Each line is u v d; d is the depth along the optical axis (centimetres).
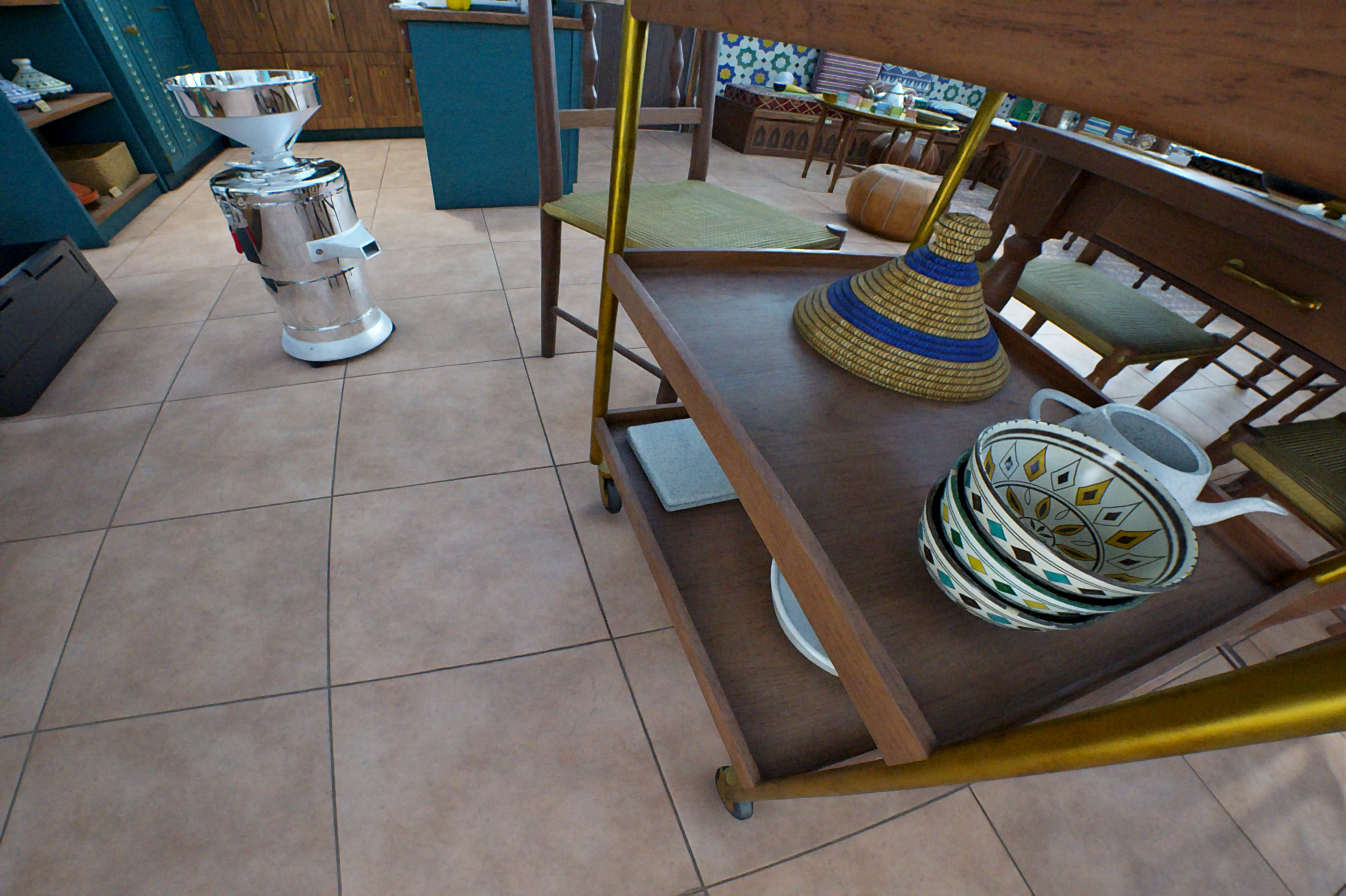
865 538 35.3
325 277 100.3
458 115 162.5
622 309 144.8
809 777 34.8
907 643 29.9
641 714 70.7
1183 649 27.7
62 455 89.2
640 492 73.9
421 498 92.6
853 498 37.8
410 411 107.9
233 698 64.2
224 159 230.0
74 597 70.2
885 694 25.1
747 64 309.4
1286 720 9.5
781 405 44.4
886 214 208.5
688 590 63.9
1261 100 8.1
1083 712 15.4
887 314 47.6
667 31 281.8
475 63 149.6
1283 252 43.8
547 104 76.2
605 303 62.0
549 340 120.5
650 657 76.9
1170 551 24.4
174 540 79.9
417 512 90.4
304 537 83.9
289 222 86.8
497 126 169.4
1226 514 33.5
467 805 59.4
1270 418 156.0
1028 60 12.0
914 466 41.0
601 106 314.0
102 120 162.6
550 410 112.2
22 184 129.4
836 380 48.1
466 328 131.5
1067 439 29.5
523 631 77.6
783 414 43.6
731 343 50.4
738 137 309.5
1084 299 90.5
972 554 26.1
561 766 64.4
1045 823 62.7
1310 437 65.2
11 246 107.3
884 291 48.1
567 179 194.4
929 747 22.8
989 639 30.5
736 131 309.6
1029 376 54.2
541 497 95.8
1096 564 26.9
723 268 62.2
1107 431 35.2
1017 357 56.4
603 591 84.0
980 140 52.9
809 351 51.1
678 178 249.4
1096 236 67.4
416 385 113.9
